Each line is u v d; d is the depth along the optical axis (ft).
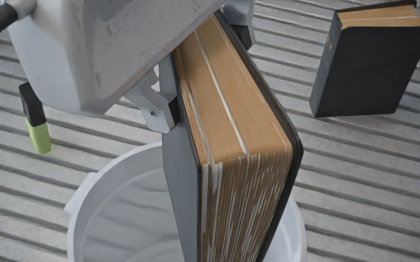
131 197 2.306
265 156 1.116
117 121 3.080
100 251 2.311
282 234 2.164
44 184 2.797
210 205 1.205
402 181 2.946
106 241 2.337
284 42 3.452
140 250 2.624
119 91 0.997
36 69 0.957
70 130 2.988
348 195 2.884
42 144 2.827
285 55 3.392
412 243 2.747
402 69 2.918
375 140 3.084
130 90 1.091
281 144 1.118
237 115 1.146
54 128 2.988
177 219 1.608
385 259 2.691
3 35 3.339
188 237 1.399
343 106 3.096
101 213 2.189
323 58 2.907
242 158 1.104
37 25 0.900
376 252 2.709
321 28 3.544
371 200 2.873
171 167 1.529
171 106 1.156
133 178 2.249
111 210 2.252
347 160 3.029
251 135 1.123
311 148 3.031
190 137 1.080
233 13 1.321
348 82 2.952
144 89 1.081
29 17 0.903
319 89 3.009
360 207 2.843
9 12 0.855
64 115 3.040
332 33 2.756
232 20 1.326
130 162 2.170
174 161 1.427
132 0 0.989
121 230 2.407
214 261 1.391
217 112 1.144
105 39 0.953
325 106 3.078
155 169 2.278
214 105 1.153
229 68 1.211
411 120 3.180
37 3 0.883
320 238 2.733
